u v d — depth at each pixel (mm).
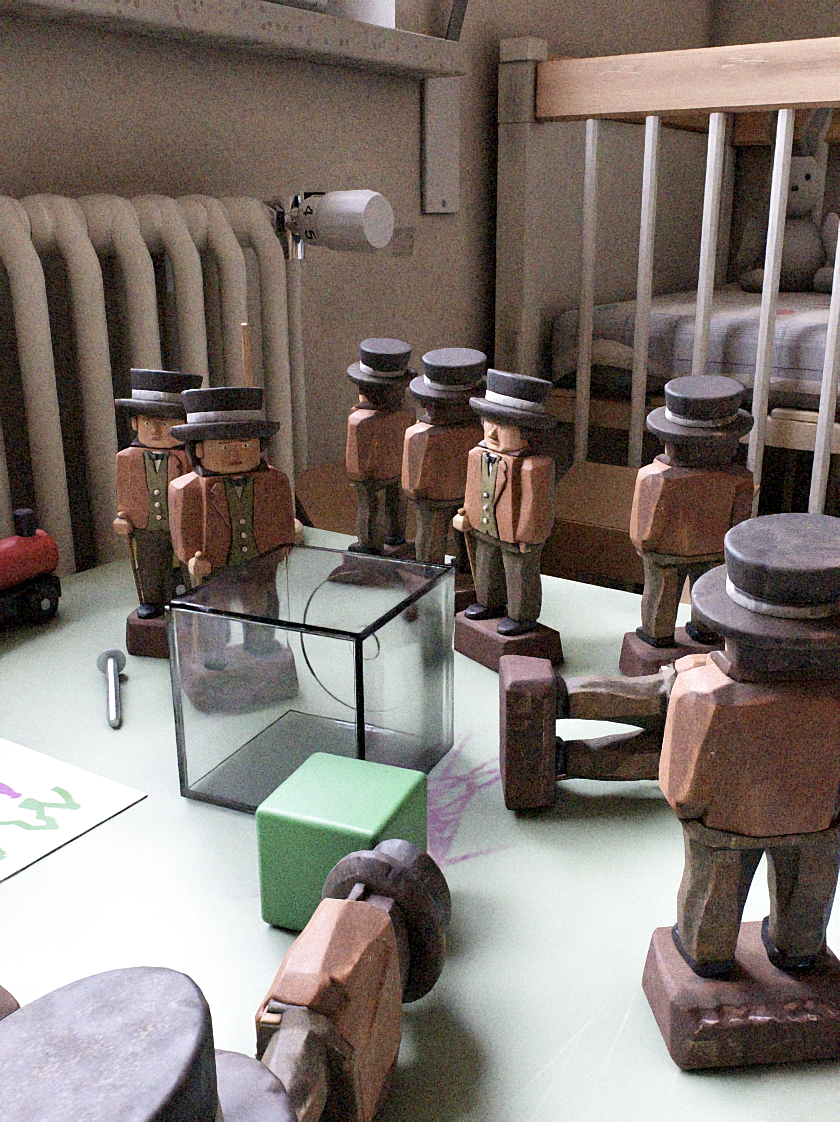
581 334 1232
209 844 373
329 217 855
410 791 327
